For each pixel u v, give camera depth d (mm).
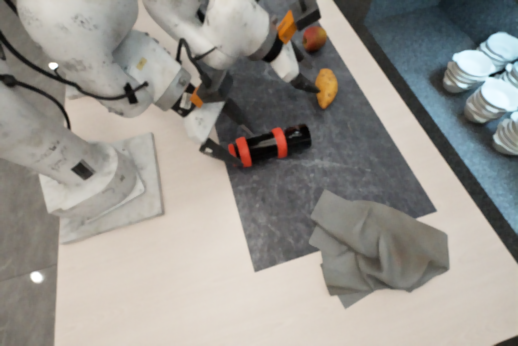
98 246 458
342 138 535
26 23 215
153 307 413
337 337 386
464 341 379
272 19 383
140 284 428
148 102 340
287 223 463
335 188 488
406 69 1085
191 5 349
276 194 487
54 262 1183
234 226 465
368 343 382
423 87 1040
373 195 479
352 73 613
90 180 405
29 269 1174
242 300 412
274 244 448
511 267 419
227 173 510
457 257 429
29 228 1258
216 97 329
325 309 403
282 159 519
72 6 216
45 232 1246
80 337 398
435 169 498
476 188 874
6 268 1180
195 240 456
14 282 1152
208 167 518
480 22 1093
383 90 587
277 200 482
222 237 457
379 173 498
